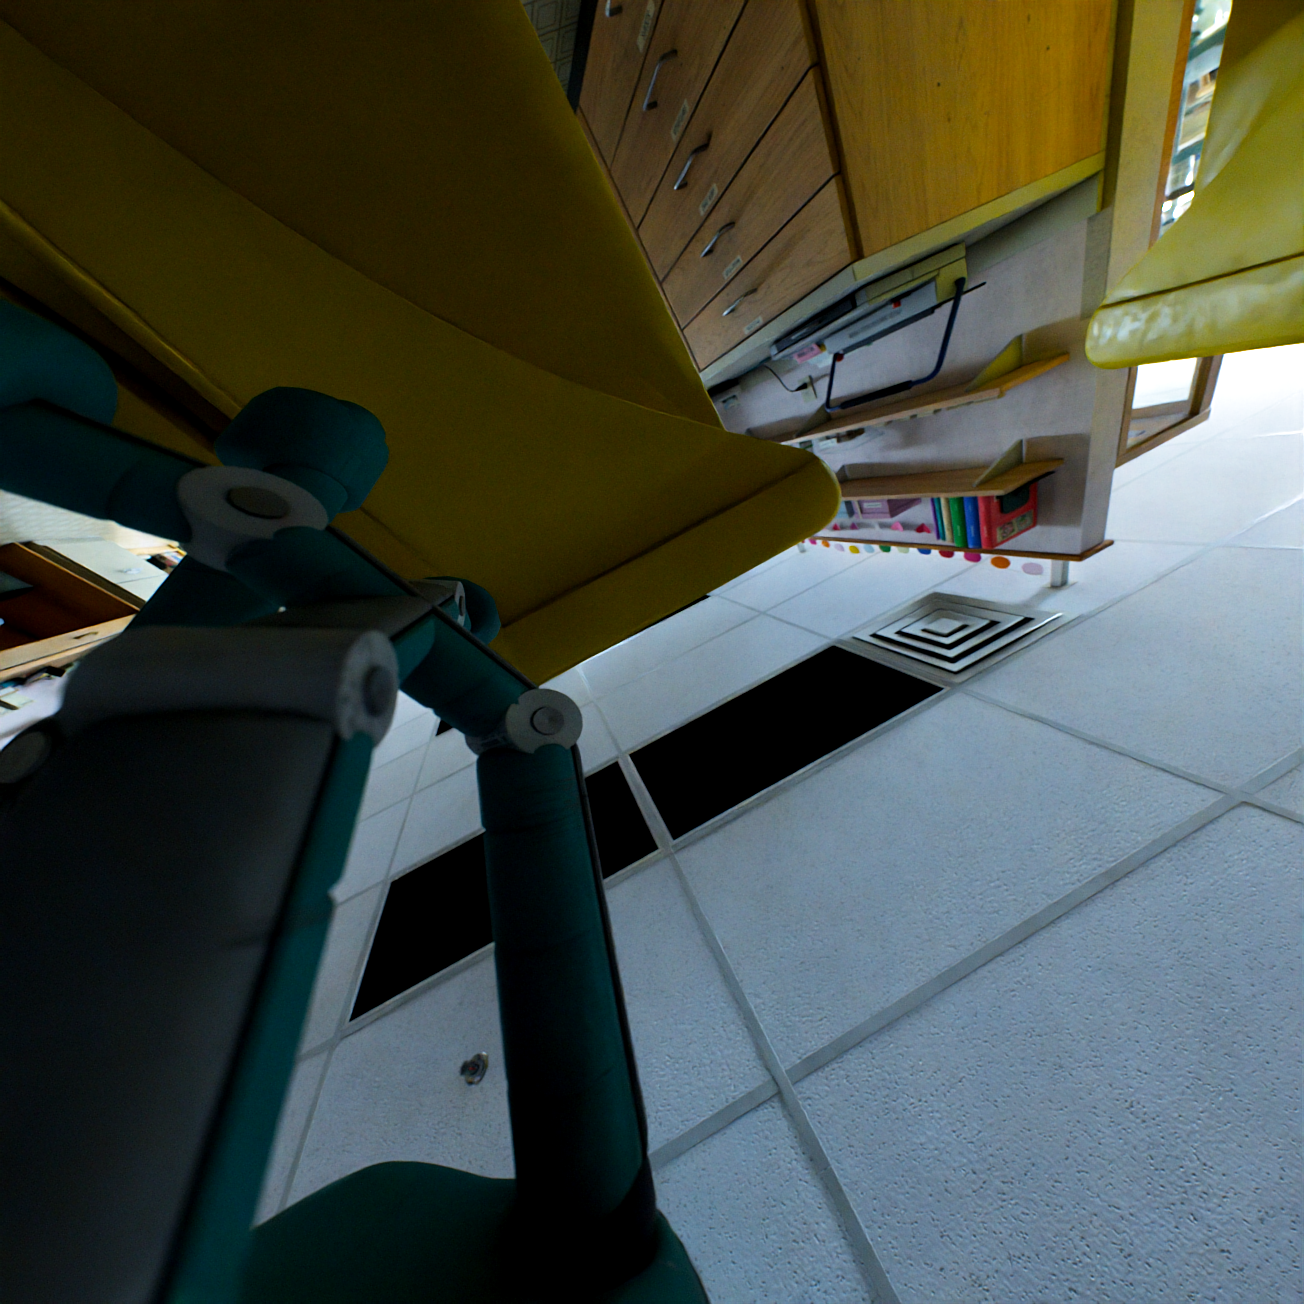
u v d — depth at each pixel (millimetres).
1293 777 849
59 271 297
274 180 331
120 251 311
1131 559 1581
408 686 56
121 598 2404
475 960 1242
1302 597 1174
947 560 2108
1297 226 510
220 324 345
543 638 565
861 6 609
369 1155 931
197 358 349
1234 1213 517
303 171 334
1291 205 506
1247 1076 591
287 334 361
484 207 380
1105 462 1239
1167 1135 578
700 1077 822
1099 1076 640
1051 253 978
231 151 318
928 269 898
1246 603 1228
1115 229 886
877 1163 653
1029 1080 663
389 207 360
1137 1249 522
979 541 1457
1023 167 787
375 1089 1045
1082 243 931
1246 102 508
